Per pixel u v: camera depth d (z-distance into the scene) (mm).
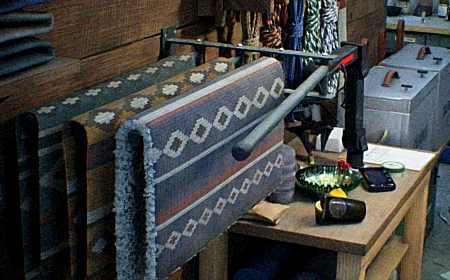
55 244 1930
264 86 2229
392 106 3622
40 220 1872
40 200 1860
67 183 1811
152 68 2246
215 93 1997
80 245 1882
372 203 2981
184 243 1903
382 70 4099
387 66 4243
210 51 2815
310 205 2943
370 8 4472
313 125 2937
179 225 1870
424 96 3866
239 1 2603
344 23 3475
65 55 2084
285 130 3556
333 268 3006
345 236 2707
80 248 1884
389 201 3005
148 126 1732
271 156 2325
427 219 4755
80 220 1872
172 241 1851
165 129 1775
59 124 1870
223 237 2878
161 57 2516
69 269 2224
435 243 4770
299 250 3303
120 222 1806
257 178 2252
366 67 3150
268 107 2265
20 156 1855
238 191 2145
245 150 1678
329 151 3497
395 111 3624
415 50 4585
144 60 2433
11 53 1551
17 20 1566
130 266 1853
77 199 1851
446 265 4508
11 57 1596
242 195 2172
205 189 1965
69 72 1688
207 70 2260
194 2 2664
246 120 2140
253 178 2226
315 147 3512
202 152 1928
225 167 2052
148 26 2428
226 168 2059
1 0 1491
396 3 6256
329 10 3246
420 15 6155
